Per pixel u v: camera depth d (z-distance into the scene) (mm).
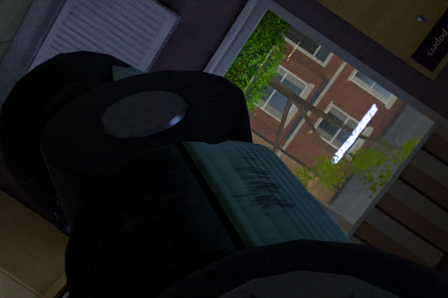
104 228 53
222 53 2780
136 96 71
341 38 2685
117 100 71
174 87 72
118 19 2722
